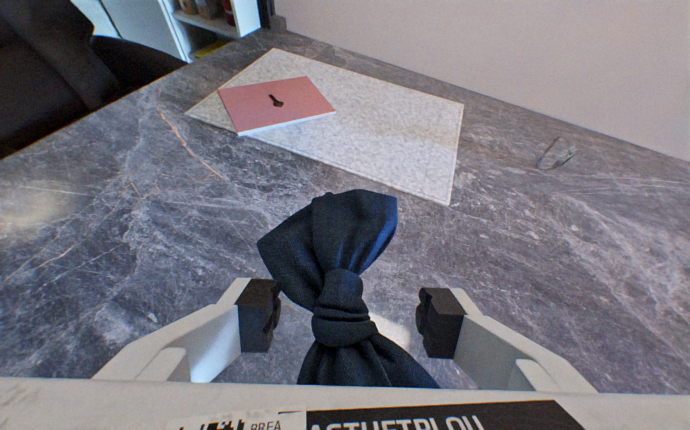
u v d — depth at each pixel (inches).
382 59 31.23
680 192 23.63
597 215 20.49
